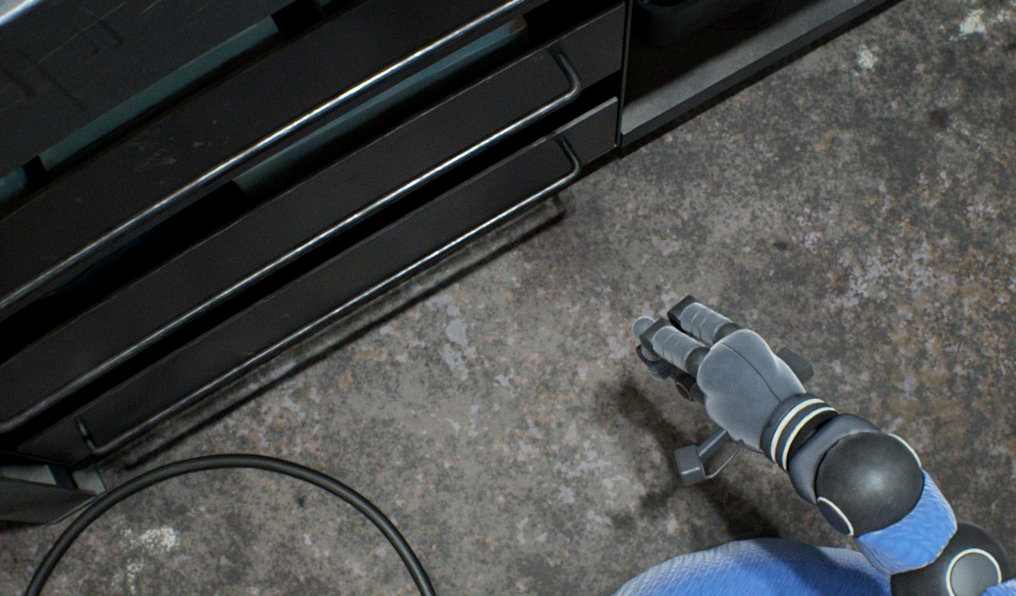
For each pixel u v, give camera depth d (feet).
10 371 3.168
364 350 4.537
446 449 4.441
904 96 4.618
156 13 1.866
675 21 4.057
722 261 4.524
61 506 4.314
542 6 3.696
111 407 3.942
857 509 2.548
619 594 3.976
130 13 1.823
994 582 2.456
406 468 4.436
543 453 4.417
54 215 2.533
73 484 4.471
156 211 2.507
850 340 4.431
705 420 4.405
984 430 4.327
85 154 2.692
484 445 4.436
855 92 4.633
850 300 4.463
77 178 2.447
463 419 4.461
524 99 3.469
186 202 2.860
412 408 4.481
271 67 2.495
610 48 3.458
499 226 4.605
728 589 3.711
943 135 4.575
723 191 4.581
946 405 4.357
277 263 3.222
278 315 4.049
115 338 3.400
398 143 3.262
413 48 2.782
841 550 3.932
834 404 4.386
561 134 3.936
